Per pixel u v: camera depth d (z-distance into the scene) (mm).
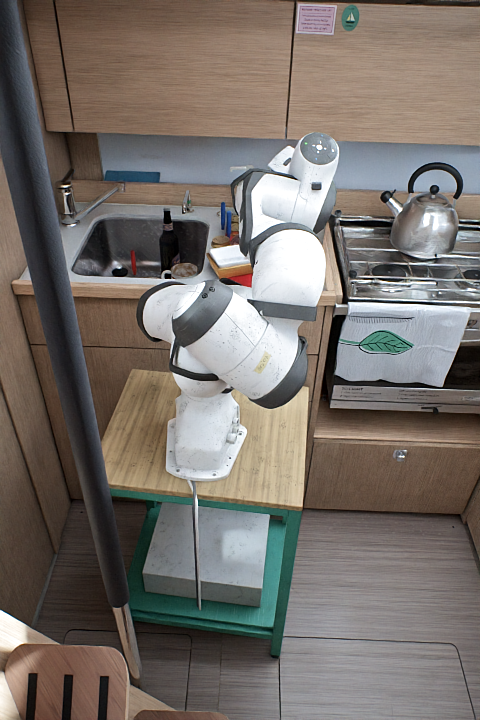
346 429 1836
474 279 1569
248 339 777
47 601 1755
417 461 1836
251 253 895
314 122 1611
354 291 1555
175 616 1592
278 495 1209
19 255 1493
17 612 1574
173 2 1438
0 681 968
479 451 1797
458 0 1510
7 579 1497
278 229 884
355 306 1448
